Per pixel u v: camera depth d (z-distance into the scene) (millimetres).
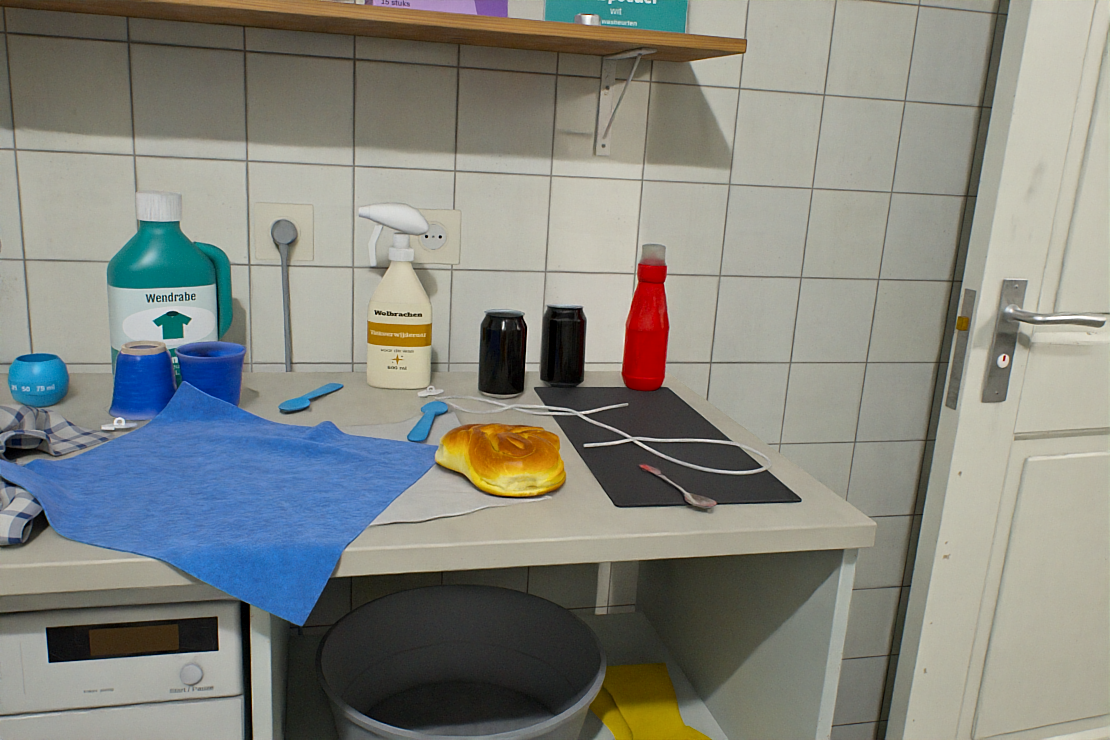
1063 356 1430
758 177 1538
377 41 1347
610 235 1504
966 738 1598
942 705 1541
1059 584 1566
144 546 804
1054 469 1493
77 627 839
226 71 1310
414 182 1410
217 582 792
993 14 1563
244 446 1052
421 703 1294
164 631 859
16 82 1253
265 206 1367
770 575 1146
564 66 1418
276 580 807
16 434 959
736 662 1240
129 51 1275
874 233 1615
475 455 970
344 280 1422
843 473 1727
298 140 1356
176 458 1010
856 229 1605
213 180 1342
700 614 1356
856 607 1814
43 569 769
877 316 1659
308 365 1443
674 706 1307
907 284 1656
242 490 931
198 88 1307
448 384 1372
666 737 1235
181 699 882
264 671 866
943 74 1569
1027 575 1536
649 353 1364
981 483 1442
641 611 1592
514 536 873
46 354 1183
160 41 1281
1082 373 1452
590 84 1434
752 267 1577
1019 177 1316
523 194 1453
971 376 1381
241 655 889
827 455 1709
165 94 1299
